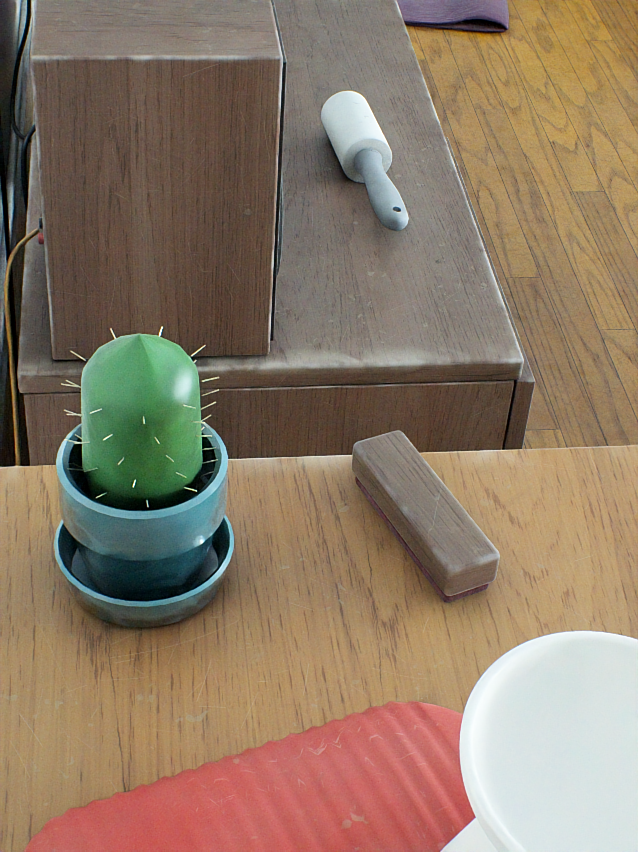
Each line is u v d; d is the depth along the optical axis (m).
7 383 1.847
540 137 2.672
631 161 2.626
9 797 0.673
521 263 2.359
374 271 1.399
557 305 2.276
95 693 0.721
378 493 0.813
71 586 0.748
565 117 2.735
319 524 0.819
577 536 0.824
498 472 0.861
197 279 1.224
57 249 1.189
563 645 0.542
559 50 2.944
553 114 2.741
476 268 1.412
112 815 0.618
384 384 1.309
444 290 1.382
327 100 1.561
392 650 0.753
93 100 1.108
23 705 0.713
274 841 0.608
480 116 2.719
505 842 0.480
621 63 2.916
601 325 2.243
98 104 1.111
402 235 1.449
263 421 1.318
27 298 1.334
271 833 0.611
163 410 0.681
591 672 0.550
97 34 1.113
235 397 1.297
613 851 0.518
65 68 1.089
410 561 0.801
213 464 0.748
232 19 1.145
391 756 0.645
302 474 0.850
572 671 0.549
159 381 0.679
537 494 0.848
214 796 0.627
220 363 1.279
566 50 2.946
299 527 0.816
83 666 0.733
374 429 1.340
